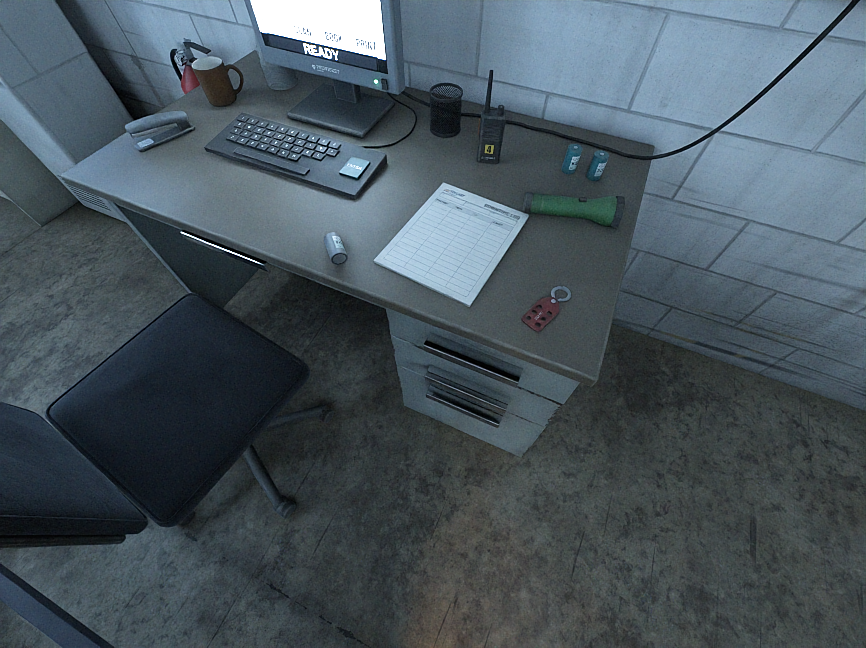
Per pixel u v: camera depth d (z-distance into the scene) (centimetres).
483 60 101.0
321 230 82.0
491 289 73.6
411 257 77.1
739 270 116.6
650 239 121.0
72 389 93.7
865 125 79.9
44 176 181.9
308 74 118.5
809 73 77.4
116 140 99.4
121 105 167.2
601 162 86.9
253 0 88.9
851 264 102.0
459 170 93.2
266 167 91.9
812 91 79.3
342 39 87.2
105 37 152.6
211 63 105.4
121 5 136.9
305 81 116.1
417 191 89.0
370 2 78.7
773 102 83.2
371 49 86.2
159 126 96.7
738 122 88.5
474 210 84.7
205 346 98.9
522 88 102.3
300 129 98.2
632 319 151.4
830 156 86.3
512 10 90.0
